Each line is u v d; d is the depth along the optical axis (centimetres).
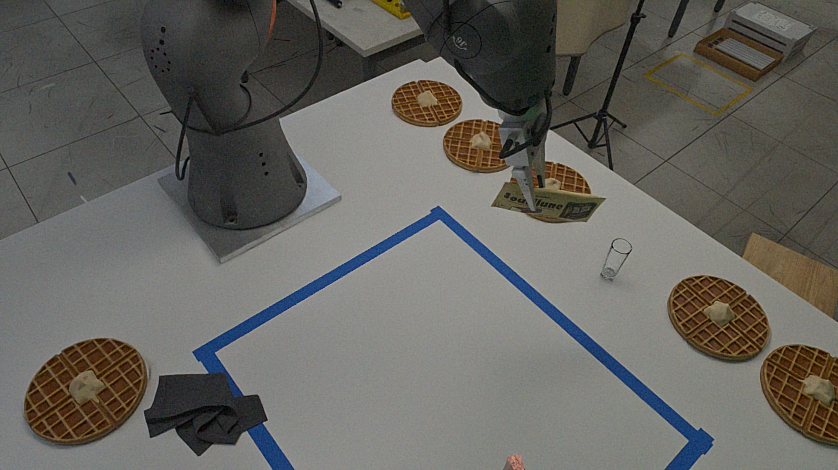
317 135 133.7
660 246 115.6
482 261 111.0
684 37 352.1
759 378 96.9
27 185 244.4
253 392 91.2
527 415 90.7
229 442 85.1
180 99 90.3
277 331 98.7
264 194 109.2
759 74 319.8
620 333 101.6
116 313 99.6
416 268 109.1
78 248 108.7
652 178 265.0
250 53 91.3
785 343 101.7
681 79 321.0
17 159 254.6
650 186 261.3
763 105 308.0
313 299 103.4
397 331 99.8
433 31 61.4
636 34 351.6
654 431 89.9
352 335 98.9
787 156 280.2
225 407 88.2
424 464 85.0
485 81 67.9
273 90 296.9
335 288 105.2
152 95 289.6
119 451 84.2
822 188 265.8
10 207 235.6
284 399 90.7
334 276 107.0
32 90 288.1
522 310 103.9
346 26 195.5
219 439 85.1
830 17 379.0
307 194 118.6
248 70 307.6
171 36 83.0
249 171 105.2
